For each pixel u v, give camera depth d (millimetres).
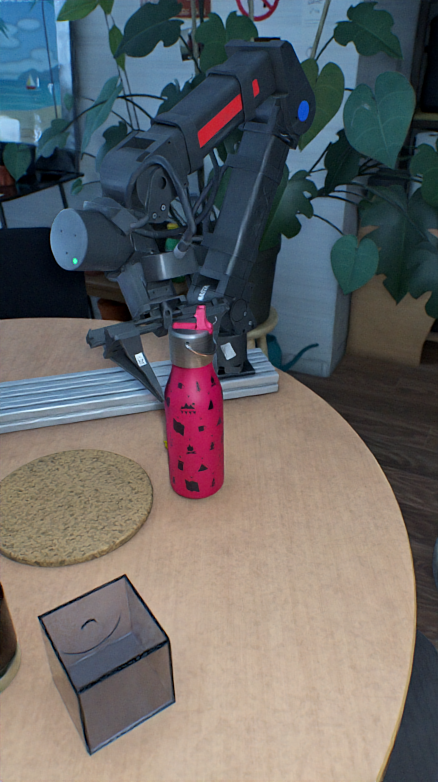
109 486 726
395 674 527
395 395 2302
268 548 652
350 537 664
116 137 1596
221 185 1520
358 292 2429
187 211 567
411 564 631
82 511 690
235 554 645
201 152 707
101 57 2223
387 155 1396
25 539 655
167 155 665
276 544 657
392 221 1487
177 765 467
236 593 602
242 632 564
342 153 1541
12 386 893
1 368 997
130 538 667
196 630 567
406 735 766
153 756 473
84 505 699
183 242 583
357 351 2552
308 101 797
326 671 530
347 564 632
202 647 552
